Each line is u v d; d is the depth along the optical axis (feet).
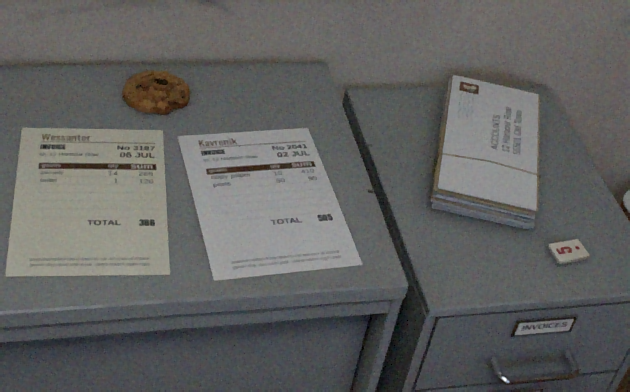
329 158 3.581
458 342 3.451
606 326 3.584
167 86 3.704
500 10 4.112
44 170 3.315
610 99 4.594
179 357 3.355
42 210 3.176
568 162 3.979
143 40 3.836
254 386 3.555
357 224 3.345
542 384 3.750
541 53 4.316
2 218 3.134
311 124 3.712
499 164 3.730
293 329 3.387
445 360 3.507
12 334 2.947
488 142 3.822
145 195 3.294
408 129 3.990
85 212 3.196
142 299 2.971
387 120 4.015
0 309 2.868
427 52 4.177
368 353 3.494
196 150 3.503
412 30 4.083
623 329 3.621
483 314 3.378
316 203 3.384
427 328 3.358
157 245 3.137
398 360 3.607
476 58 4.256
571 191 3.846
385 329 3.322
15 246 3.049
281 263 3.157
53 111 3.557
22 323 2.905
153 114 3.624
